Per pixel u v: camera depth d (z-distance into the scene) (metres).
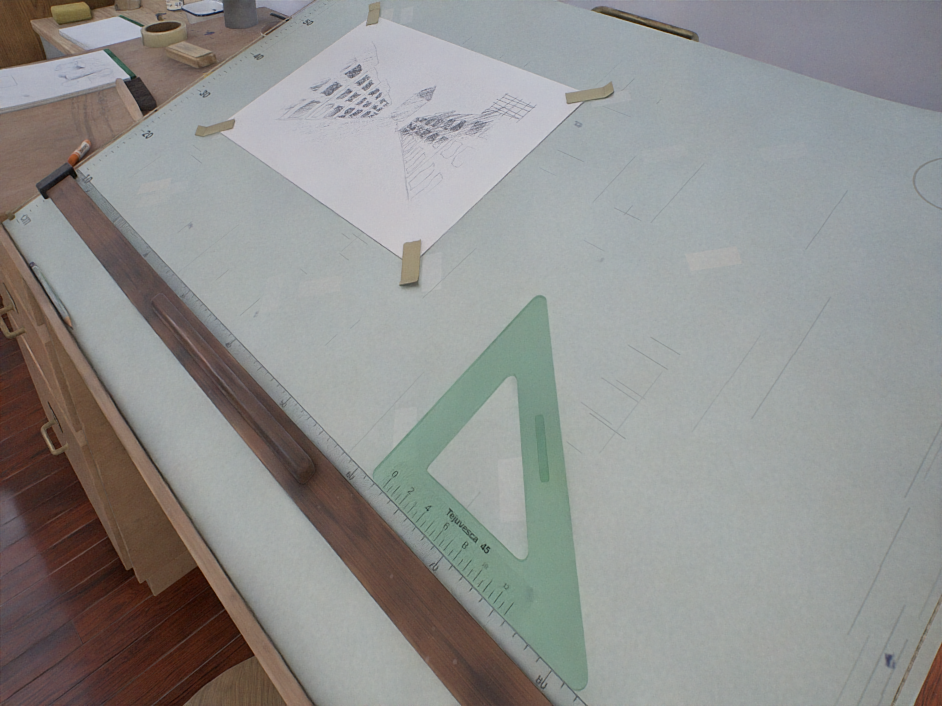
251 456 0.547
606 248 0.610
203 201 0.789
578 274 0.598
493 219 0.666
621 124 0.718
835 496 0.432
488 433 0.515
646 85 0.753
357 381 0.573
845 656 0.375
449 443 0.517
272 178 0.789
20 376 1.864
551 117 0.748
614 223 0.628
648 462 0.474
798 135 0.653
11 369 1.885
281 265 0.688
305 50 0.978
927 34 0.709
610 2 0.976
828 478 0.440
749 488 0.448
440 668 0.408
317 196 0.746
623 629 0.410
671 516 0.447
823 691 0.367
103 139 1.052
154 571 1.323
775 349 0.510
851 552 0.409
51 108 1.154
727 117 0.691
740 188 0.623
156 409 0.600
